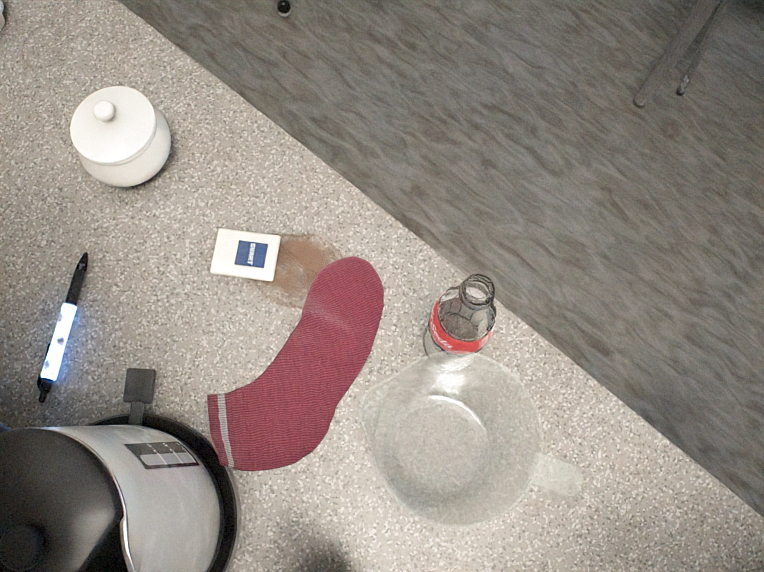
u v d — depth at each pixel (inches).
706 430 60.24
